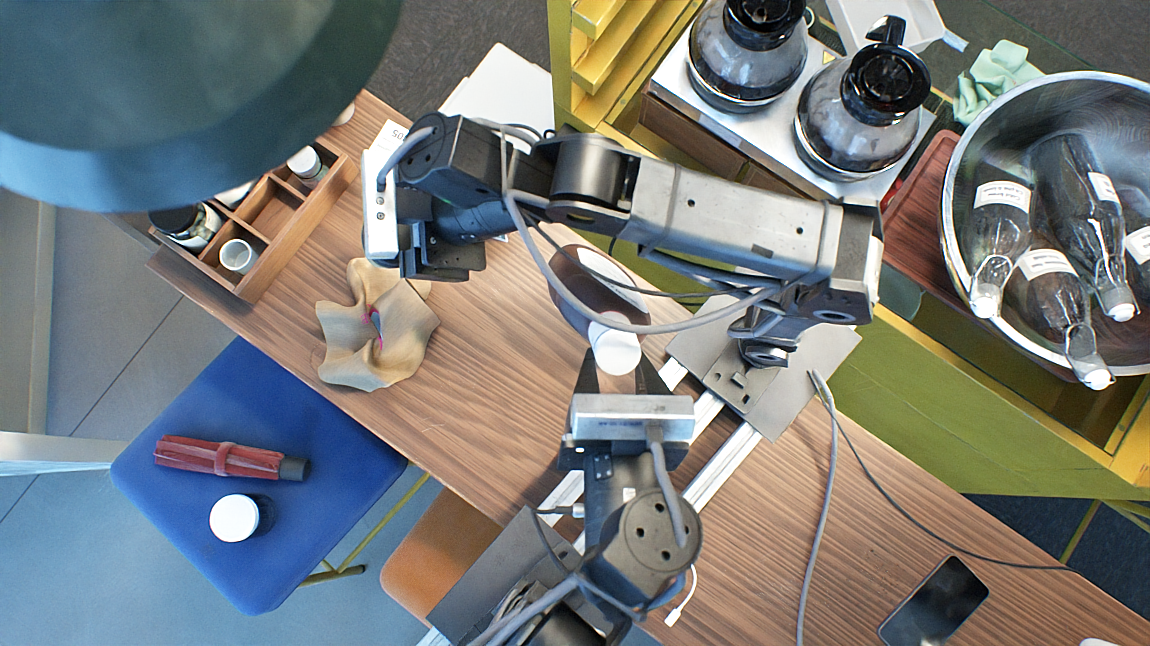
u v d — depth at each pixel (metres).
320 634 2.084
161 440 1.393
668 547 0.563
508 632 0.593
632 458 0.657
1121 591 2.104
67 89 0.357
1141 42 2.376
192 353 2.212
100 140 0.364
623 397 0.624
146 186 0.380
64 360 2.208
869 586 1.097
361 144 1.208
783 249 0.655
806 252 0.656
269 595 1.397
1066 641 1.085
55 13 0.346
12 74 0.357
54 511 2.138
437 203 0.735
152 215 1.061
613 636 0.618
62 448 1.563
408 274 0.755
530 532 1.073
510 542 1.071
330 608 2.095
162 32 0.353
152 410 2.185
